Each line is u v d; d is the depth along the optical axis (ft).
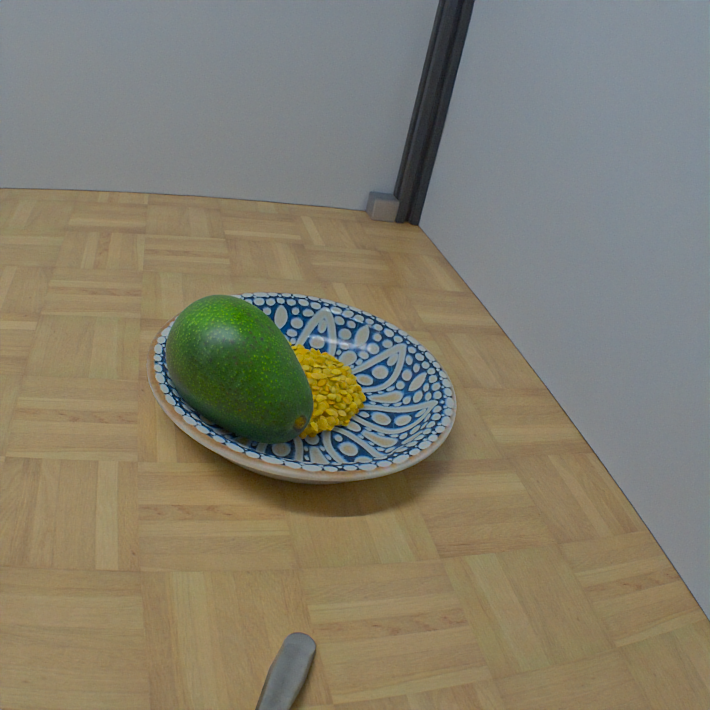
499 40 1.953
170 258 1.914
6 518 0.993
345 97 2.306
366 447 1.339
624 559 1.207
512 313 1.896
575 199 1.604
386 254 2.251
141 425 1.278
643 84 1.326
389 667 0.924
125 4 1.923
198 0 1.982
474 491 1.313
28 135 2.078
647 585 1.152
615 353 1.449
